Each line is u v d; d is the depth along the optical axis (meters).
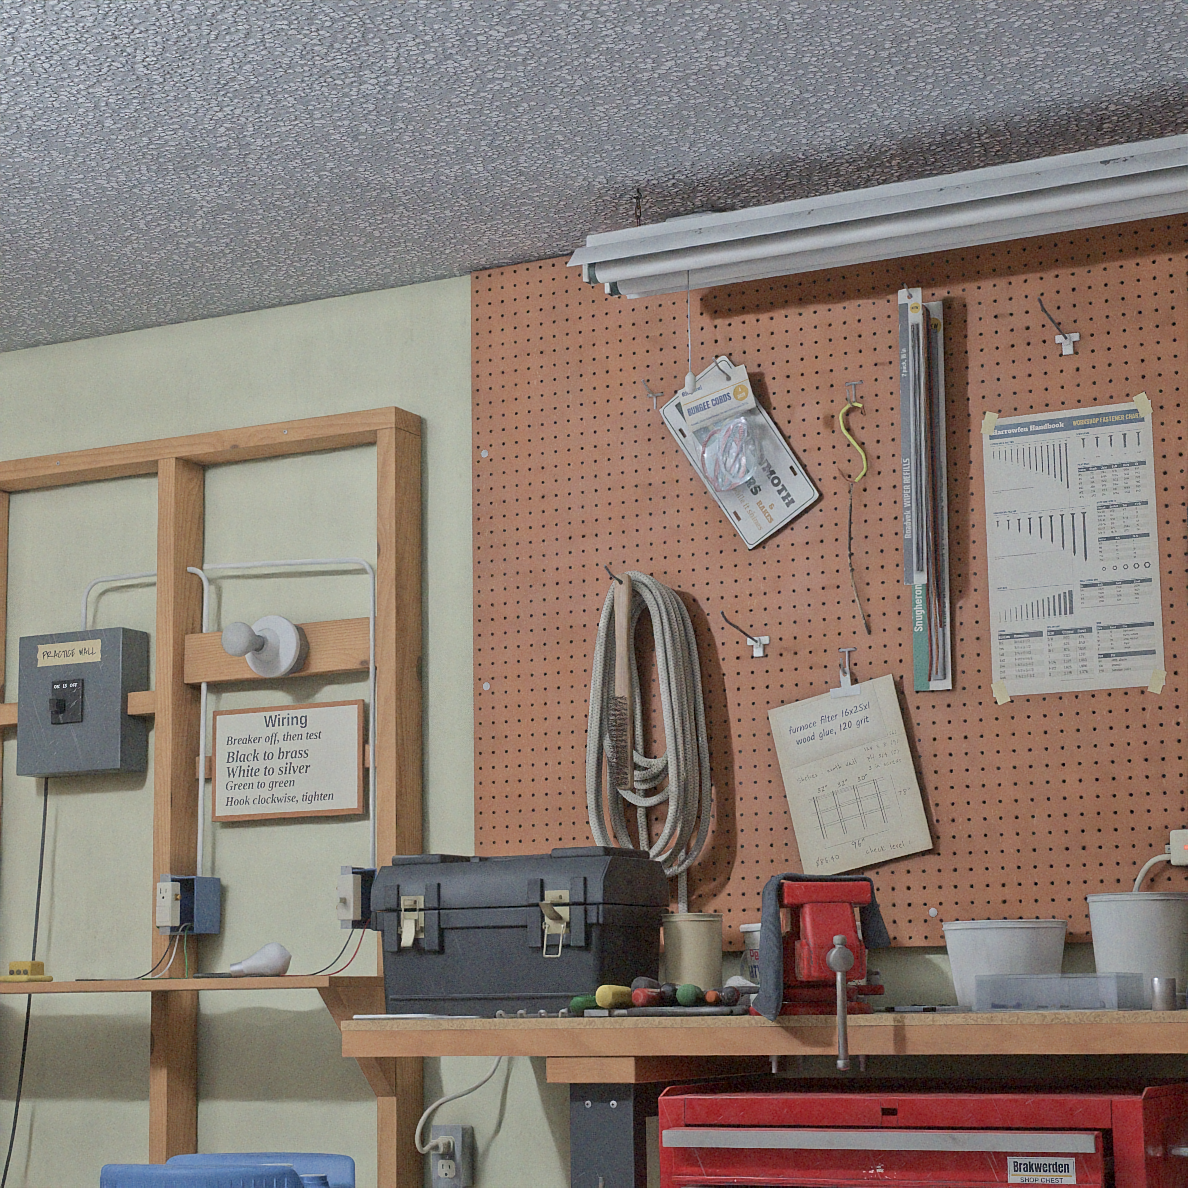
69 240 4.209
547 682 4.227
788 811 3.993
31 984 4.295
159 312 4.651
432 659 4.367
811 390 4.077
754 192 4.011
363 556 4.463
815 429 4.064
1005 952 3.614
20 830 4.734
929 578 3.926
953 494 3.939
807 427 4.071
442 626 4.367
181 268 4.377
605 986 3.532
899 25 3.332
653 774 4.009
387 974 3.812
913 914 3.874
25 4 3.221
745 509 4.089
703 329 4.211
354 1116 4.312
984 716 3.865
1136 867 3.725
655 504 4.179
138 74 3.467
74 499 4.784
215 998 4.478
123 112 3.613
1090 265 3.887
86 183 3.921
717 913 3.743
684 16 3.291
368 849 4.374
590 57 3.429
